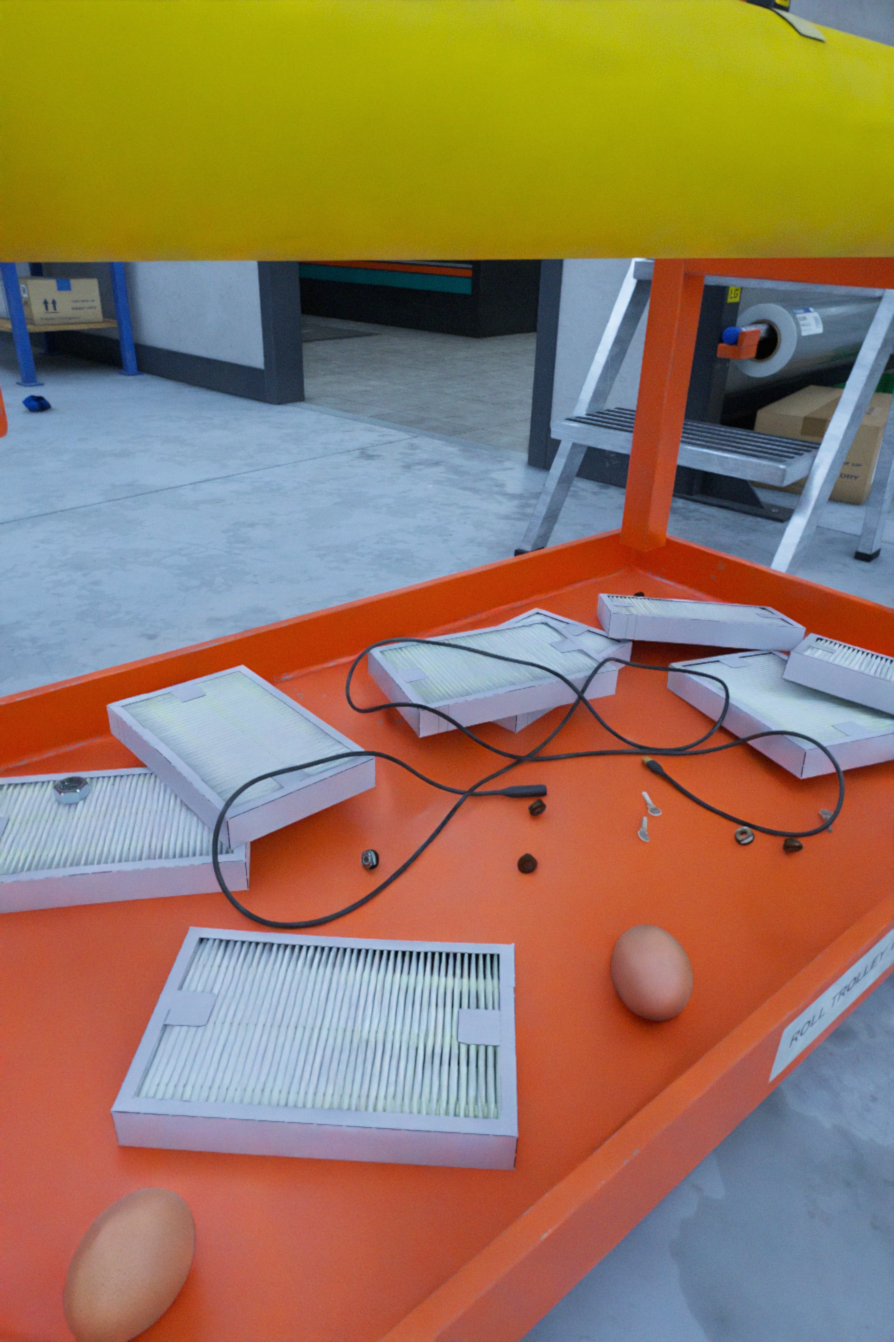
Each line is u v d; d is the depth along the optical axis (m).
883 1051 0.642
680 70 0.339
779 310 1.813
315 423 2.508
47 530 1.619
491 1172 0.413
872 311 2.113
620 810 0.670
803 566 1.559
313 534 1.641
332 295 4.991
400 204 0.294
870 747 0.698
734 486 1.872
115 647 1.196
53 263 3.382
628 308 1.516
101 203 0.238
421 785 0.692
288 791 0.594
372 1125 0.405
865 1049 0.643
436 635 0.941
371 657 0.786
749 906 0.579
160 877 0.564
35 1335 0.348
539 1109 0.443
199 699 0.706
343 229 0.293
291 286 2.626
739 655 0.859
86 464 2.040
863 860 0.625
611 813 0.666
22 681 1.104
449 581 0.937
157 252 0.270
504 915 0.565
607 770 0.718
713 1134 0.425
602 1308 0.485
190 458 2.116
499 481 2.008
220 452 2.177
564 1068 0.465
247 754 0.638
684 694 0.821
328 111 0.255
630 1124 0.376
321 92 0.251
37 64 0.205
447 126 0.282
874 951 0.491
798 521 1.282
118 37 0.213
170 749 0.639
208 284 2.775
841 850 0.634
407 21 0.260
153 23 0.217
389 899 0.576
